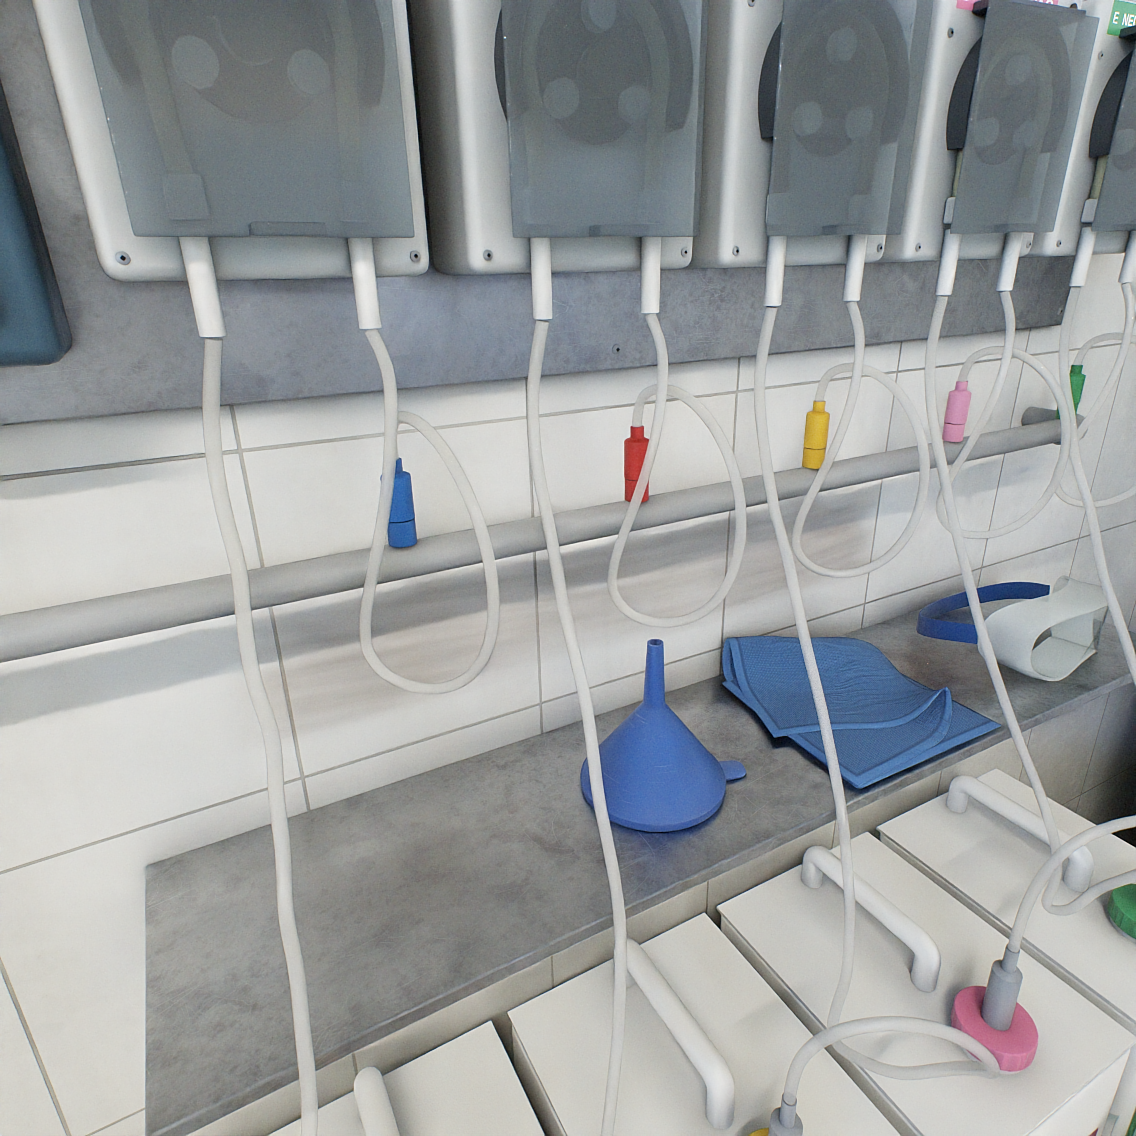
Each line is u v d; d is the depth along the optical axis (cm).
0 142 31.1
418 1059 64.5
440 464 53.3
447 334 49.4
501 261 42.2
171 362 42.4
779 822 54.7
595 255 44.8
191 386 43.2
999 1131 58.6
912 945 69.2
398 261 39.6
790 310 62.6
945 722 64.1
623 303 54.9
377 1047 68.3
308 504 49.7
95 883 51.1
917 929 69.7
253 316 43.6
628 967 67.5
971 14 52.6
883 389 72.7
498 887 49.5
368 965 44.3
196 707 50.5
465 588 57.5
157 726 49.7
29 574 43.5
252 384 44.7
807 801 56.7
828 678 71.0
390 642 55.9
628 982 70.1
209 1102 37.4
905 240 57.1
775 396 66.4
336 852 52.9
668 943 74.7
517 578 59.5
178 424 44.6
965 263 70.8
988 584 92.8
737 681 71.6
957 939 74.6
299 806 56.6
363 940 45.9
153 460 44.6
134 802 50.6
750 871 88.0
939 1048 64.6
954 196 56.6
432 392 51.3
